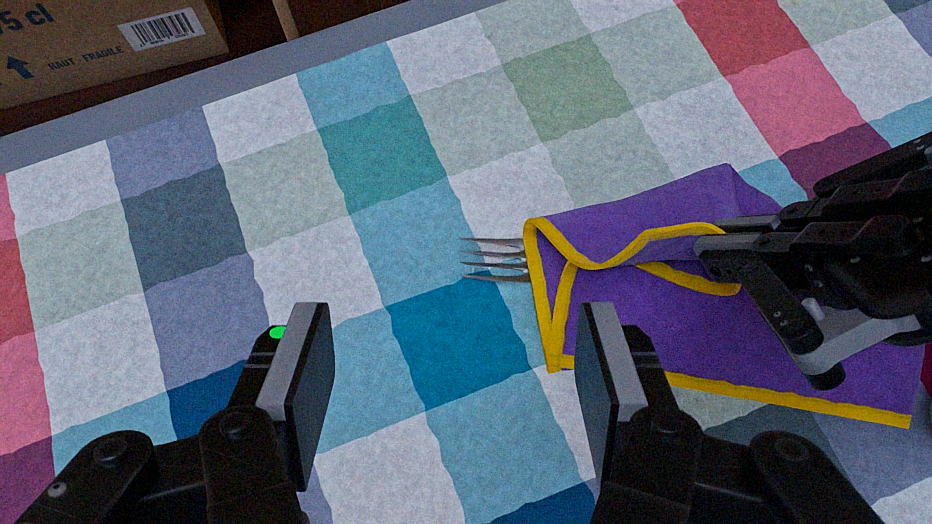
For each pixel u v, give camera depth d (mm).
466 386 366
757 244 290
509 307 379
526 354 372
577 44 443
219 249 398
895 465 347
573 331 368
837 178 292
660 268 371
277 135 424
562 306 373
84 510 103
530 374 367
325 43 451
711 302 372
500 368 369
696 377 361
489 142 418
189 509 115
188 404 362
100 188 414
